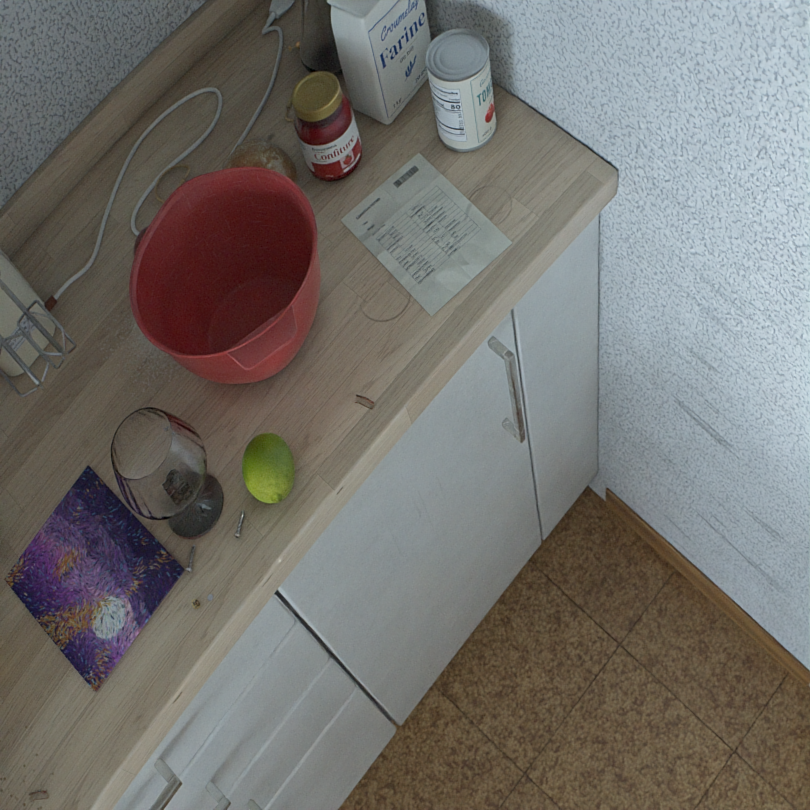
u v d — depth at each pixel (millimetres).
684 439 1462
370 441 967
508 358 1102
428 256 1016
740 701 1843
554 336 1265
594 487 1913
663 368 1340
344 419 972
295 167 1015
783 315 1044
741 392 1236
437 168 1045
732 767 1816
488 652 1853
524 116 1064
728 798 1803
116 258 1016
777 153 852
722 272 1065
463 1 991
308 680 1246
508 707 1831
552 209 1034
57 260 1017
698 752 1821
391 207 1031
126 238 1023
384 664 1458
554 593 1881
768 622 1767
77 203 1035
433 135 1056
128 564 930
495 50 1028
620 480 1783
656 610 1878
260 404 975
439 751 1810
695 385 1311
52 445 962
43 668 908
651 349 1324
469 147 1044
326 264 1014
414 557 1314
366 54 950
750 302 1070
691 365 1277
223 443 965
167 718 918
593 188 1041
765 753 1823
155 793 1043
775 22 728
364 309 1001
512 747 1815
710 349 1211
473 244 1020
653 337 1294
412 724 1819
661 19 815
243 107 1066
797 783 1812
